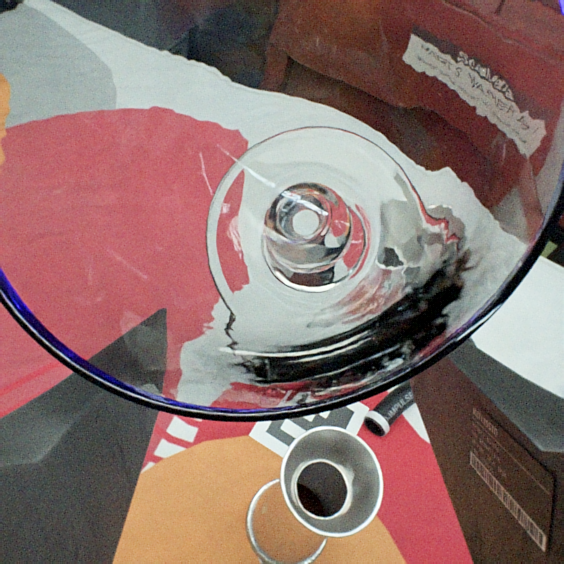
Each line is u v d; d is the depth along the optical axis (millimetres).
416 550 459
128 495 103
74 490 82
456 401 96
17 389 487
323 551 448
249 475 474
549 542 71
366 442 507
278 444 493
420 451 510
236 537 444
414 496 485
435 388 105
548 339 607
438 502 485
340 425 513
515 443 77
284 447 493
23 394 485
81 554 85
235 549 439
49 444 75
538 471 72
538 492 72
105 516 93
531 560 76
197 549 435
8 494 65
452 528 474
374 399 533
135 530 436
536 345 600
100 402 89
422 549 460
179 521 445
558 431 75
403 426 522
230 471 474
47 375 498
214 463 475
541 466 71
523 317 620
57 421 81
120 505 99
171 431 486
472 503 94
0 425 80
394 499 481
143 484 457
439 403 104
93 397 87
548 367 586
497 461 83
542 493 71
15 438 77
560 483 68
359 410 524
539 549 74
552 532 70
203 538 440
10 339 513
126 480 101
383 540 460
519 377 90
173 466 469
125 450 100
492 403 83
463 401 93
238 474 473
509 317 617
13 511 67
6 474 65
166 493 455
